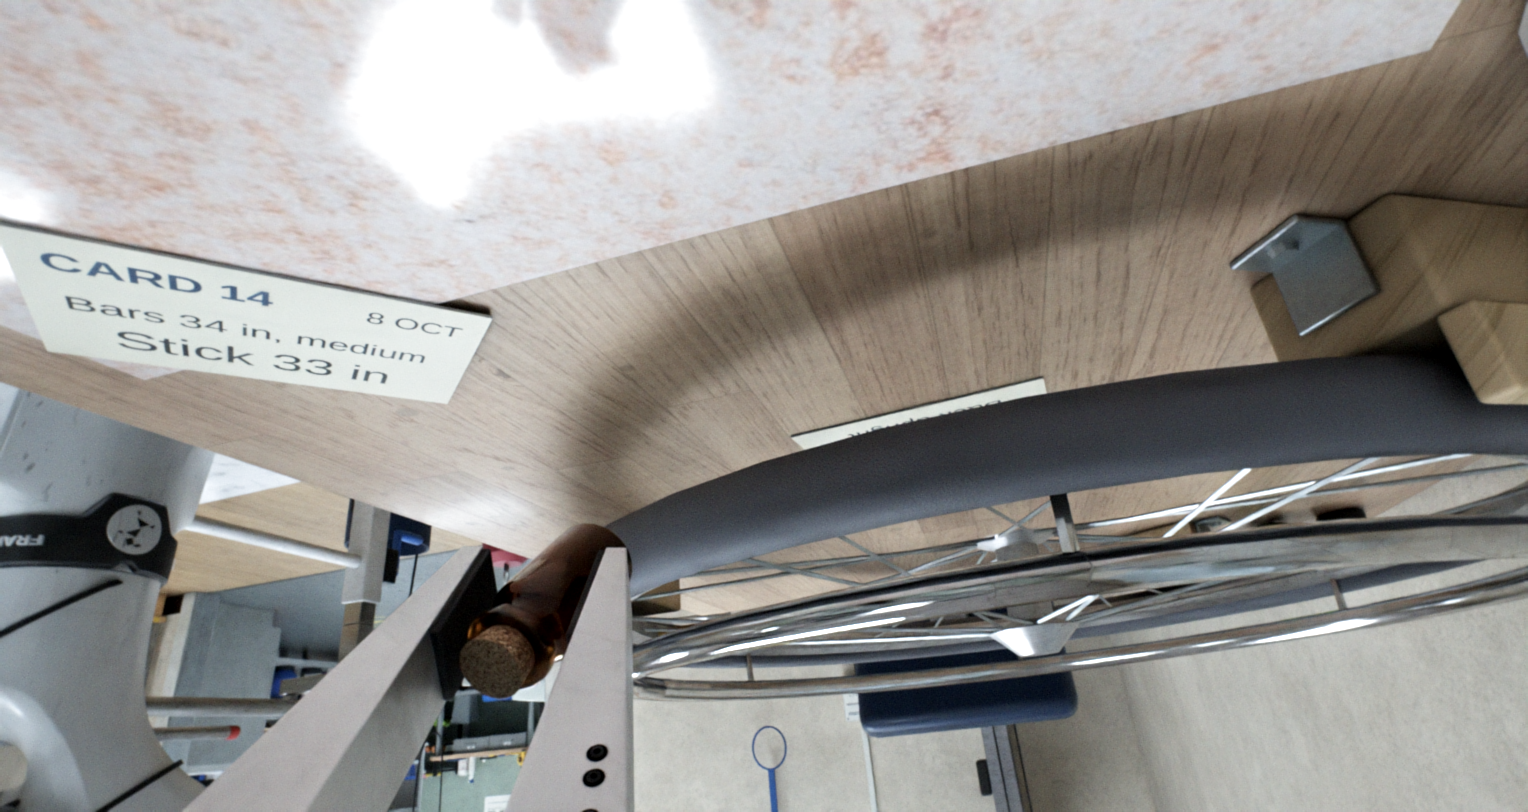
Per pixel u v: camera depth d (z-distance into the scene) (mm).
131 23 153
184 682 3898
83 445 557
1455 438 236
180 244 216
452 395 322
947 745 2805
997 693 1187
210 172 192
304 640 5697
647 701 3173
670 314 280
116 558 550
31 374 275
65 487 545
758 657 684
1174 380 237
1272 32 183
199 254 220
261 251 222
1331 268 263
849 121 197
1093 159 222
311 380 292
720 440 398
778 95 187
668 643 333
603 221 225
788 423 385
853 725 2920
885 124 199
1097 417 234
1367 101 210
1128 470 235
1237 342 347
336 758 128
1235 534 249
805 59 178
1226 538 248
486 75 173
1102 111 202
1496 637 628
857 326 301
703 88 183
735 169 210
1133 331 327
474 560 185
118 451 569
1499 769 661
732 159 206
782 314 287
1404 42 190
